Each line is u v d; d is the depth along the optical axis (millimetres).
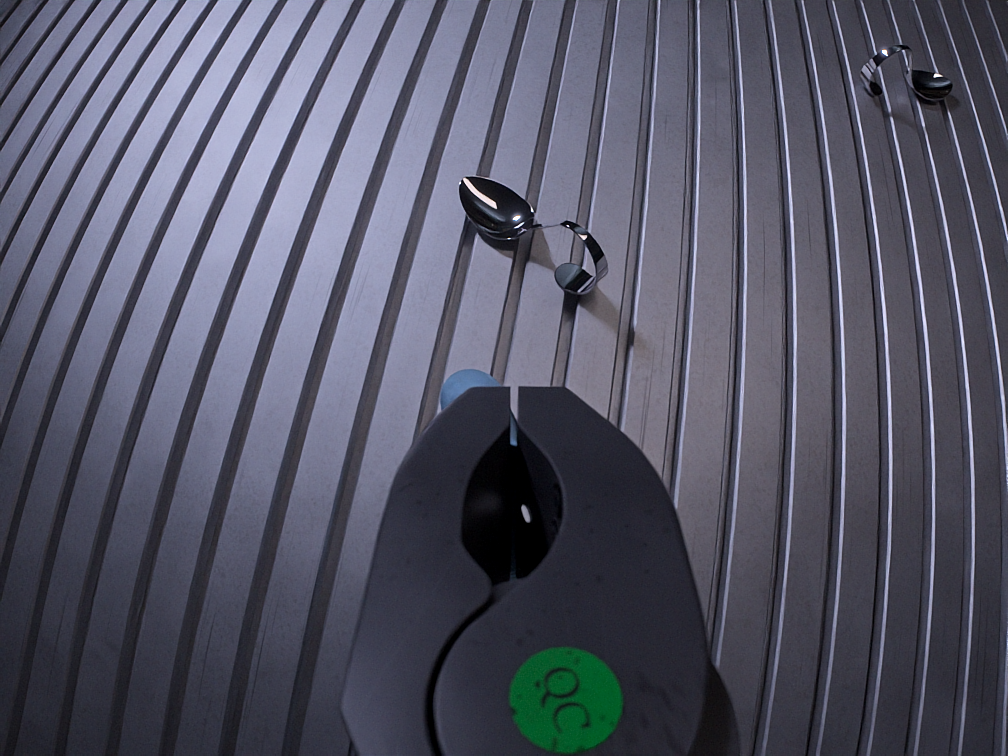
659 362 342
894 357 349
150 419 322
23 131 391
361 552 304
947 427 336
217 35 421
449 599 98
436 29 439
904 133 413
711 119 402
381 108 395
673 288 357
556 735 78
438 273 355
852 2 466
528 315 349
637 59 419
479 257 359
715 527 314
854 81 428
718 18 441
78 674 285
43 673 273
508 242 363
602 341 345
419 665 88
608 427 142
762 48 432
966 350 353
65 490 310
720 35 434
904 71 447
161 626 287
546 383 336
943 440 333
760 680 300
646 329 348
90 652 280
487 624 94
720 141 396
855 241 375
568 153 387
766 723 283
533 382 336
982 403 342
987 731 277
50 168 378
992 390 345
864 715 290
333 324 356
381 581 101
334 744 274
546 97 403
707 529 313
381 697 83
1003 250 383
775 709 284
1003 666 292
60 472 310
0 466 309
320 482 315
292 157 380
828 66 431
